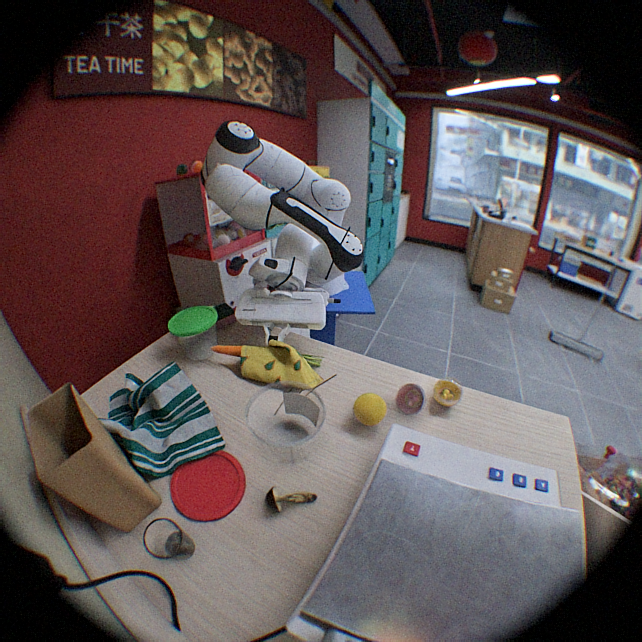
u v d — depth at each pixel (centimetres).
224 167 50.7
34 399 41.1
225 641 13.1
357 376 49.7
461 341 196.6
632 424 95.1
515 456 31.4
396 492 22.6
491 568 13.8
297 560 22.6
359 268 231.8
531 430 34.9
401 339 200.7
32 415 18.9
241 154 52.7
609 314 237.5
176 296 120.3
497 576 12.9
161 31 52.1
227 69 89.2
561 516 15.6
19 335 53.9
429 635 9.9
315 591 14.6
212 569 20.6
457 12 113.8
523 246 221.6
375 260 261.5
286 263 54.9
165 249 106.7
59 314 68.2
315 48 136.9
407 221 434.8
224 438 37.6
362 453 35.7
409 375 49.5
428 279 303.8
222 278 93.1
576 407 123.4
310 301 53.8
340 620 12.2
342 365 52.5
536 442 32.6
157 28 50.0
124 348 99.0
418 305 247.5
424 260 365.0
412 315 231.4
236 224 104.9
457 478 26.3
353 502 29.2
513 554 14.2
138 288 99.4
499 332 206.2
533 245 333.0
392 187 256.4
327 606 13.3
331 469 33.6
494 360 174.5
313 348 57.2
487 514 18.7
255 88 110.0
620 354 162.6
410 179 392.3
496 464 27.2
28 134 36.5
